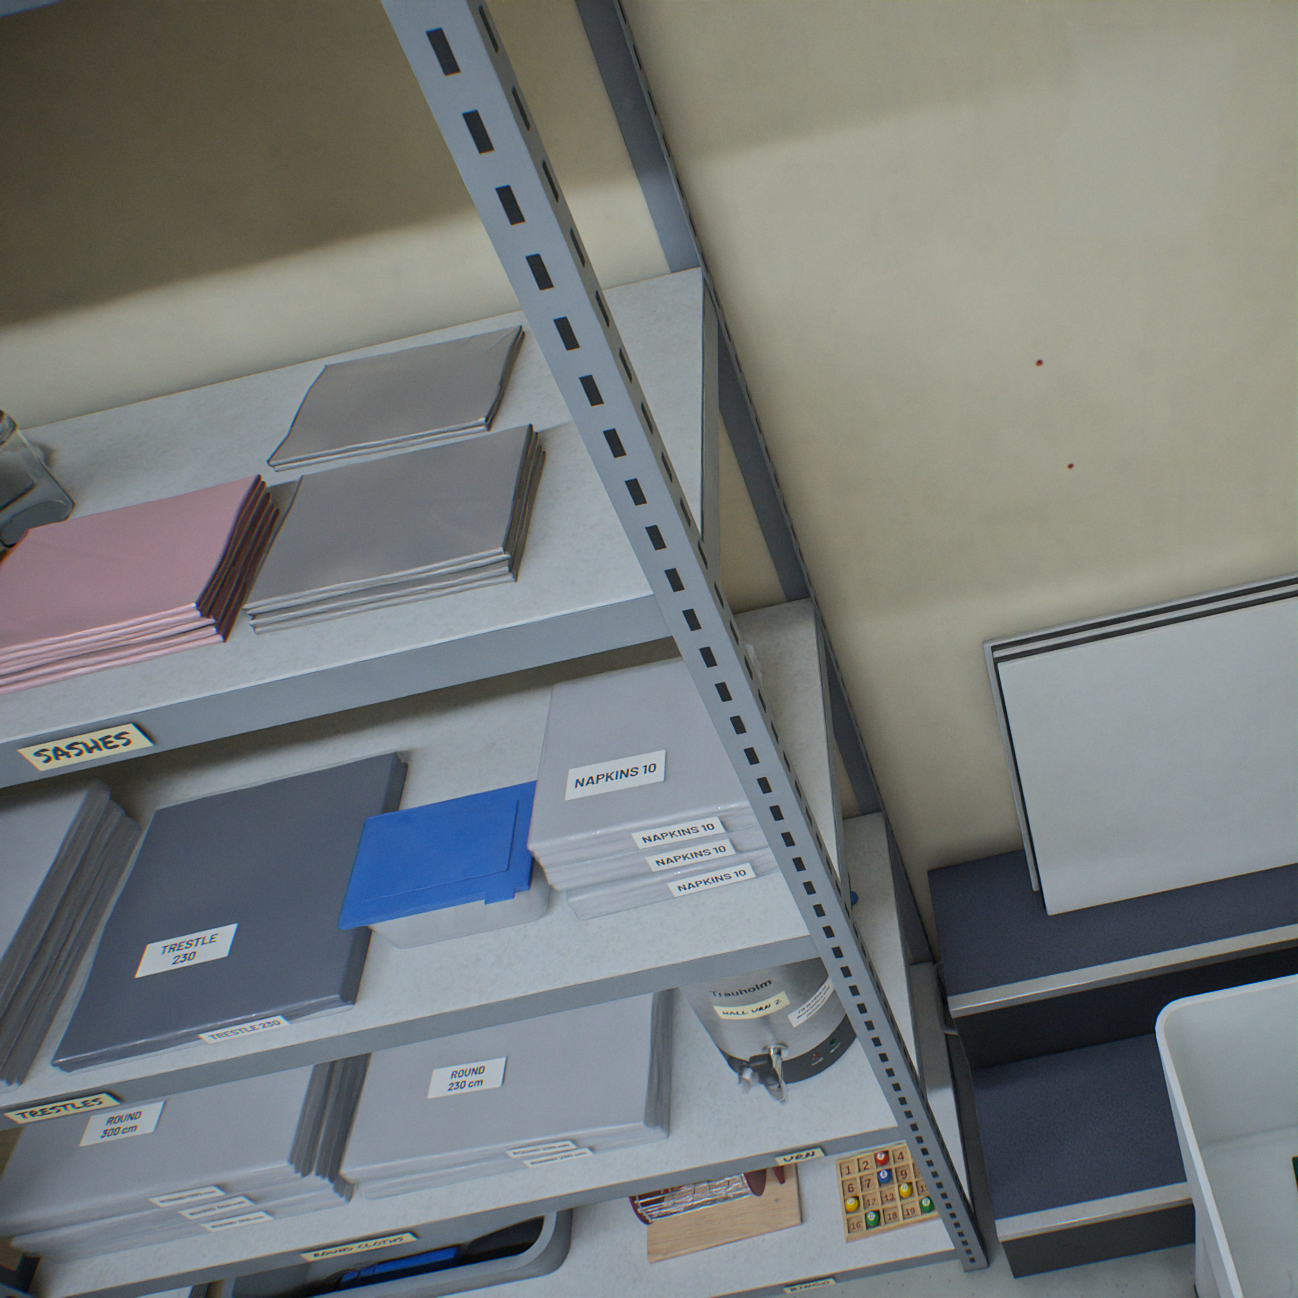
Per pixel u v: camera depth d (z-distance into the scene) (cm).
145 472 107.5
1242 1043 121.1
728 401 126.9
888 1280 183.7
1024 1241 169.6
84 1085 116.1
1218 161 115.5
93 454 112.1
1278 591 153.2
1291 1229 127.6
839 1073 150.3
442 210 109.7
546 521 89.5
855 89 106.7
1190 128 112.9
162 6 95.7
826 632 150.2
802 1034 142.3
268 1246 148.5
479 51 56.2
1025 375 129.7
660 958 113.8
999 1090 181.0
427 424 101.0
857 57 104.8
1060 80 108.3
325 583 84.8
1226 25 106.8
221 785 143.4
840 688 159.7
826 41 103.6
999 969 173.0
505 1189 147.9
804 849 102.6
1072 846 170.5
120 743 84.0
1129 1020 179.1
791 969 133.9
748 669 89.0
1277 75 110.4
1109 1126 174.0
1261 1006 116.8
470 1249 185.3
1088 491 141.9
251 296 113.1
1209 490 144.1
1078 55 107.0
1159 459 139.9
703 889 117.6
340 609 85.4
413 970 118.4
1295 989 115.5
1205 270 123.5
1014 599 152.8
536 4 98.9
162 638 86.2
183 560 87.8
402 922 123.0
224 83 100.1
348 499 92.0
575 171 108.7
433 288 114.7
